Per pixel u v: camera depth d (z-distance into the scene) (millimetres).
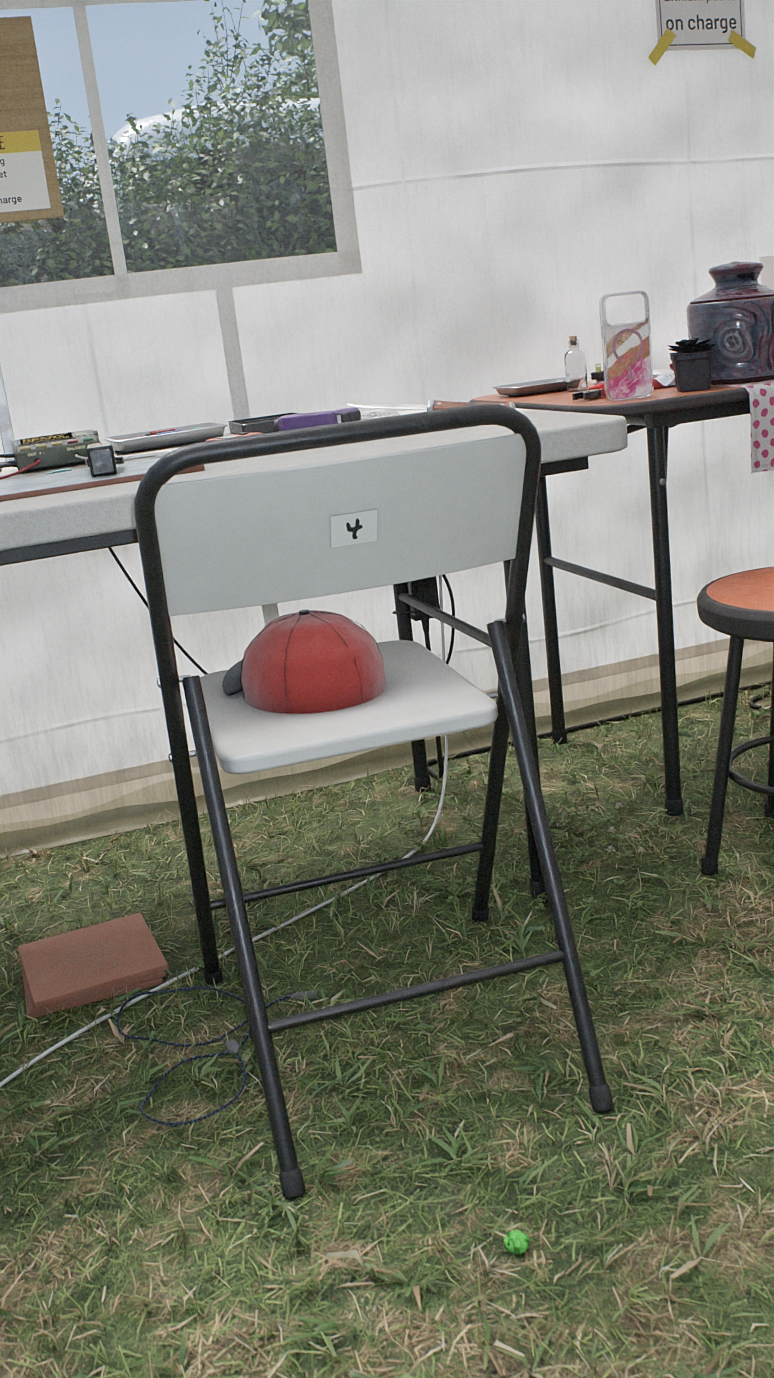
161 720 2395
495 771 1650
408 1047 1576
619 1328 1098
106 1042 1665
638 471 2613
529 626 2616
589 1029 1410
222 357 2267
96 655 2322
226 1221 1296
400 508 1275
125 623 2325
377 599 2486
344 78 2210
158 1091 1541
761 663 2842
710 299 1979
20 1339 1161
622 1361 1062
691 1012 1558
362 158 2259
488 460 1284
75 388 2191
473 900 1951
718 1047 1497
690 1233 1202
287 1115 1335
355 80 2218
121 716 2366
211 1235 1277
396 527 1290
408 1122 1426
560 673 2553
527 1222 1245
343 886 2053
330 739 1403
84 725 2346
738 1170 1281
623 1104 1412
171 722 1416
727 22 2419
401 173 2292
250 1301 1181
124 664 2344
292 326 2295
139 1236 1287
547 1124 1394
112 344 2195
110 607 2308
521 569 1413
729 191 2522
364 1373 1063
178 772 1475
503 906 1917
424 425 1241
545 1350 1084
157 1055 1621
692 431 2633
